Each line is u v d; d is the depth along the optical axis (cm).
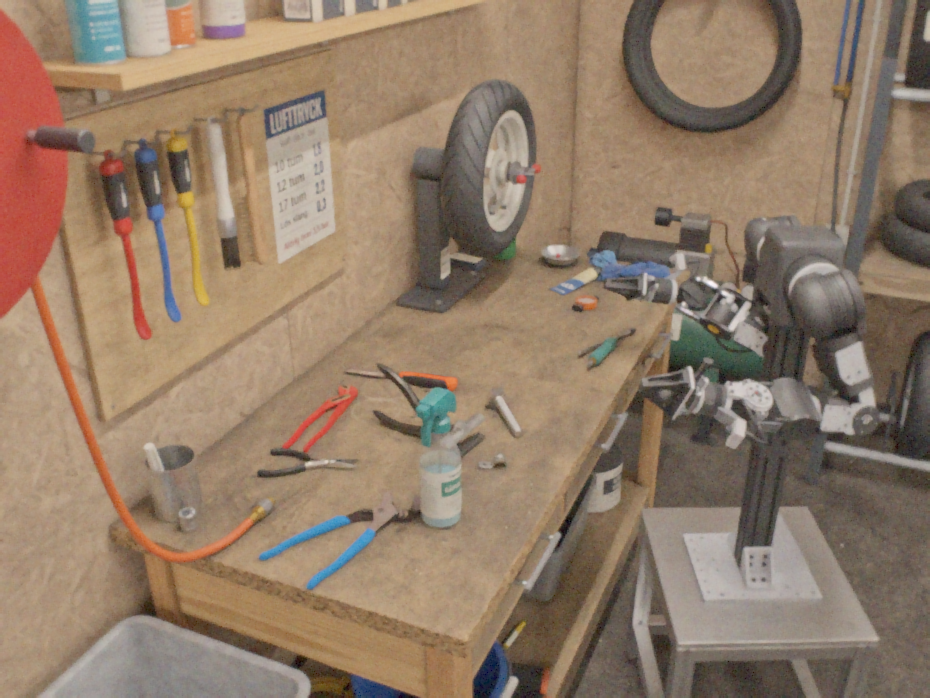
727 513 215.9
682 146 328.0
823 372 158.5
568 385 188.3
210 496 153.8
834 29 292.0
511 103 205.4
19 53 94.9
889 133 298.1
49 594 137.4
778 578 193.4
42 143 96.2
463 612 128.5
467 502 152.0
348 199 199.2
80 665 137.7
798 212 320.9
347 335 209.5
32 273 101.8
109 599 150.2
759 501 187.6
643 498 263.9
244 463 162.8
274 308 177.6
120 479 147.9
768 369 175.9
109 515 146.9
